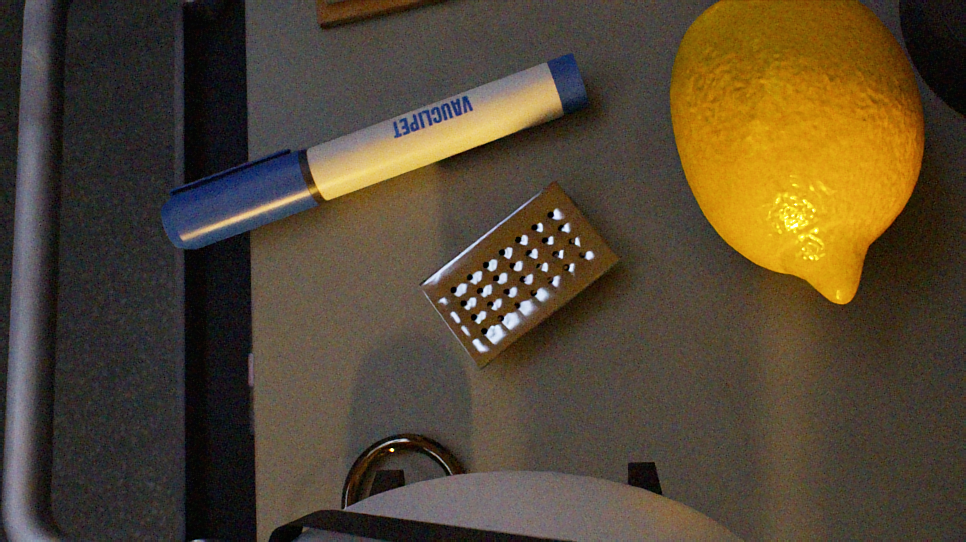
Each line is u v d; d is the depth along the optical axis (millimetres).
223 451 536
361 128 309
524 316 273
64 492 1310
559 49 304
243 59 596
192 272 560
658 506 113
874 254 272
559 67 285
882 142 226
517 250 278
